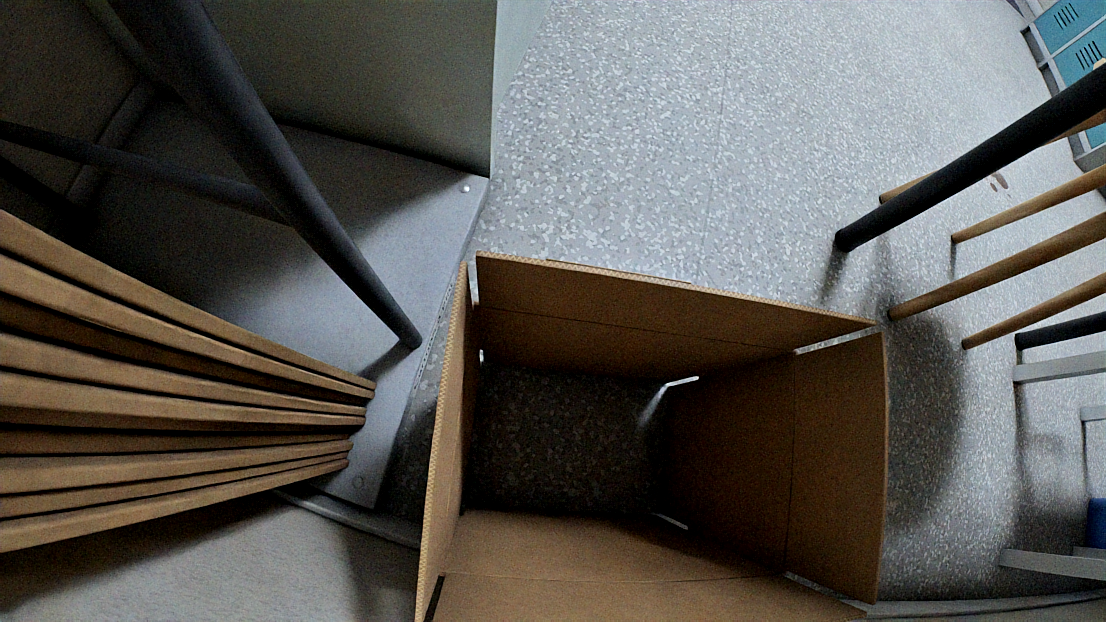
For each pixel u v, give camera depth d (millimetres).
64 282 79
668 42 681
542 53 628
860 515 206
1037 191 869
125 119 441
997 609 466
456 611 177
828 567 220
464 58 355
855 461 220
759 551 292
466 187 510
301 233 173
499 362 495
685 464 449
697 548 333
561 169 580
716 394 408
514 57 425
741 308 218
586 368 471
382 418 438
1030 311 500
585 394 515
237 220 457
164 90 474
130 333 109
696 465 423
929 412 600
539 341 353
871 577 186
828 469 242
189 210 448
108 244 416
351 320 455
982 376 645
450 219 500
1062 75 1056
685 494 436
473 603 189
